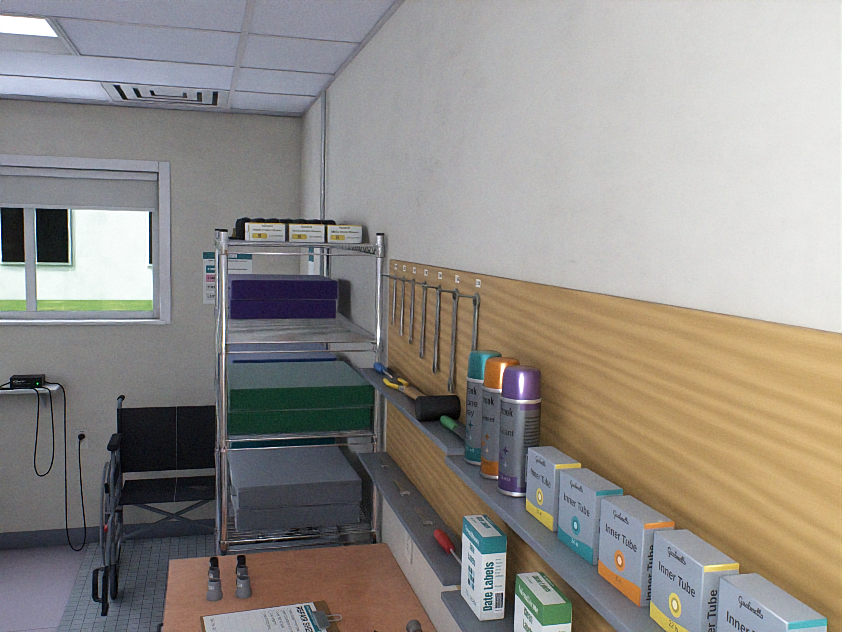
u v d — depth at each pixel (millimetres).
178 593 2206
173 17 2611
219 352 2467
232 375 2750
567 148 1298
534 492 1187
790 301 806
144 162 4622
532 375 1261
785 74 812
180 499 4080
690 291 971
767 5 837
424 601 2152
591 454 1182
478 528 1445
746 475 844
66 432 4669
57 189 4558
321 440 3231
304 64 3301
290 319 3148
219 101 4316
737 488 858
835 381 724
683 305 986
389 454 2471
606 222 1173
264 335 2653
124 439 4358
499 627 1398
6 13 2597
